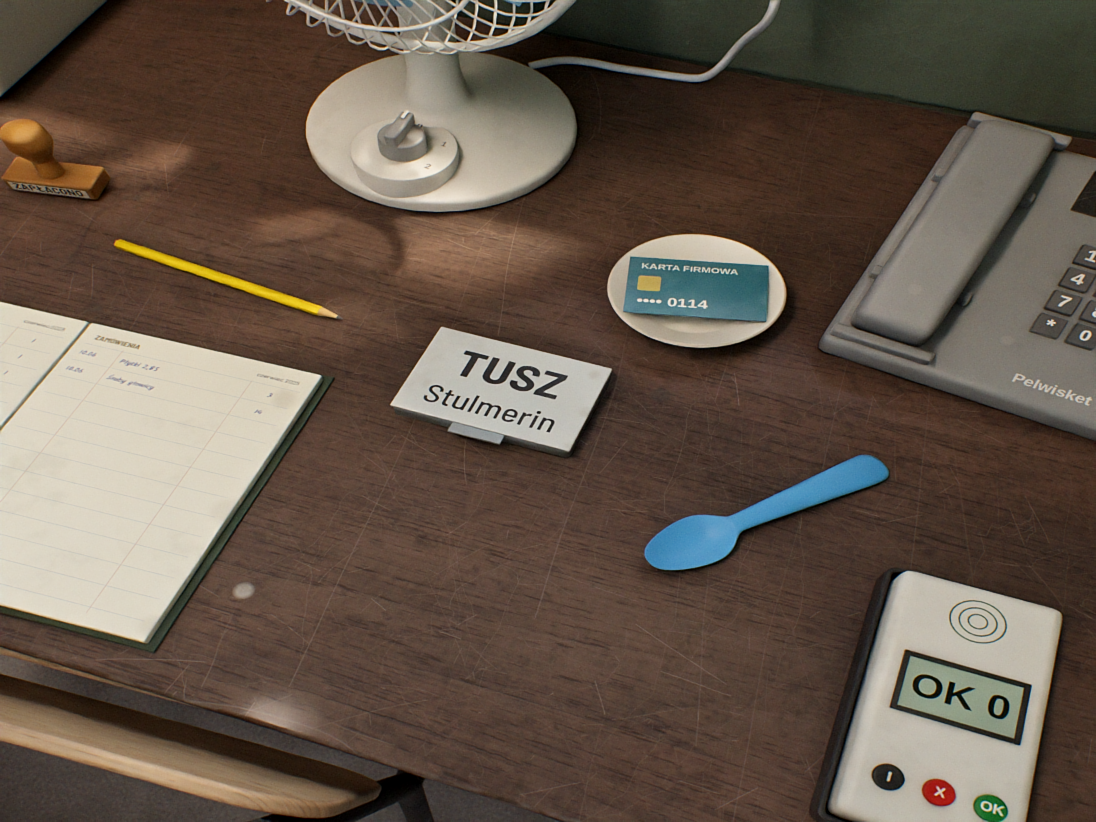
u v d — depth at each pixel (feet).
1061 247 2.082
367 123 2.373
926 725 1.607
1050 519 1.935
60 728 1.607
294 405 2.024
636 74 2.601
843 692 1.740
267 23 2.698
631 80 2.594
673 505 1.941
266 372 2.066
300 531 1.906
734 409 2.061
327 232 2.310
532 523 1.918
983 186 2.010
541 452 2.002
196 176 2.398
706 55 2.611
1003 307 2.061
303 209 2.347
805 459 1.999
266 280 2.232
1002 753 1.586
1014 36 2.301
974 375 2.030
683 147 2.467
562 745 1.700
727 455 2.002
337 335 2.154
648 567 1.872
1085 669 1.780
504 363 2.059
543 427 1.977
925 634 1.686
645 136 2.487
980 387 2.024
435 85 2.260
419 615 1.818
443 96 2.289
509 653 1.782
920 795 1.551
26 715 1.652
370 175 2.258
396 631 1.802
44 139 2.202
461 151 2.329
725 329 2.130
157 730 1.867
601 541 1.899
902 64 2.459
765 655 1.785
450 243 2.297
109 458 1.955
